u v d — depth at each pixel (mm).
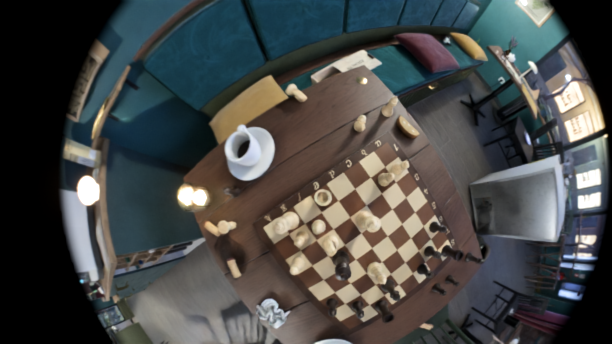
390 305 250
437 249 272
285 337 239
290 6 343
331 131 323
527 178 468
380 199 287
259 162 301
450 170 1100
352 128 325
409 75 700
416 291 256
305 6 369
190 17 163
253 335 803
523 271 899
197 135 711
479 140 1170
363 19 543
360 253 270
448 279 266
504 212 685
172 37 166
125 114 205
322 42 663
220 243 275
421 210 286
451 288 269
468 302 886
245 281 264
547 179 303
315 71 640
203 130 721
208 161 304
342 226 277
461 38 745
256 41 425
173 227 504
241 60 461
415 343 814
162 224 436
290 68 734
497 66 954
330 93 339
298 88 658
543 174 333
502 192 703
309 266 263
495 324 456
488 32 720
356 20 538
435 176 315
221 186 296
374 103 338
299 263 250
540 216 349
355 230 277
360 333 248
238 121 494
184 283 838
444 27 812
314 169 309
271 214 276
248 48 430
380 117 333
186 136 644
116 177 208
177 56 239
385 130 328
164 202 509
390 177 251
